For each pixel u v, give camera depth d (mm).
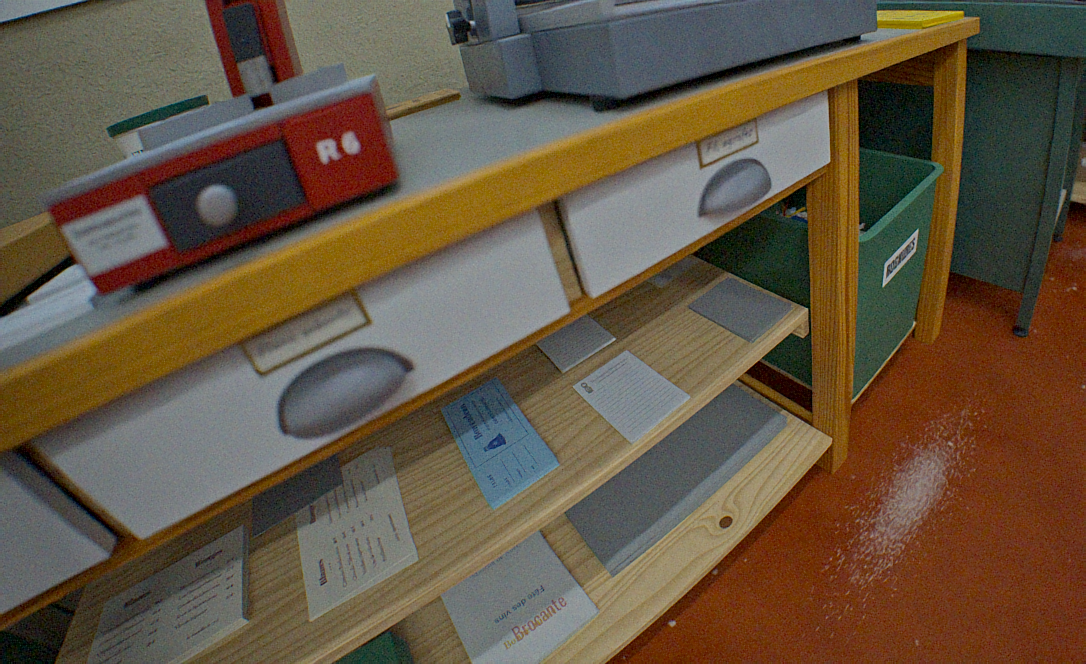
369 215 219
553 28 391
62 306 127
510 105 475
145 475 138
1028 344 1121
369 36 652
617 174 364
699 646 580
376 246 221
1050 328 1156
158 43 407
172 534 154
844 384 790
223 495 171
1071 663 434
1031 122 977
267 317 178
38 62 287
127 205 137
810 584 668
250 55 260
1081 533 627
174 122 202
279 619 271
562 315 351
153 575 260
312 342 214
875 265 819
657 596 572
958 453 871
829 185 627
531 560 617
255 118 180
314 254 195
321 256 198
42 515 95
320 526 382
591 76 367
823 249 677
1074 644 458
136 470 135
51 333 114
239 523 360
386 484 454
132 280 142
